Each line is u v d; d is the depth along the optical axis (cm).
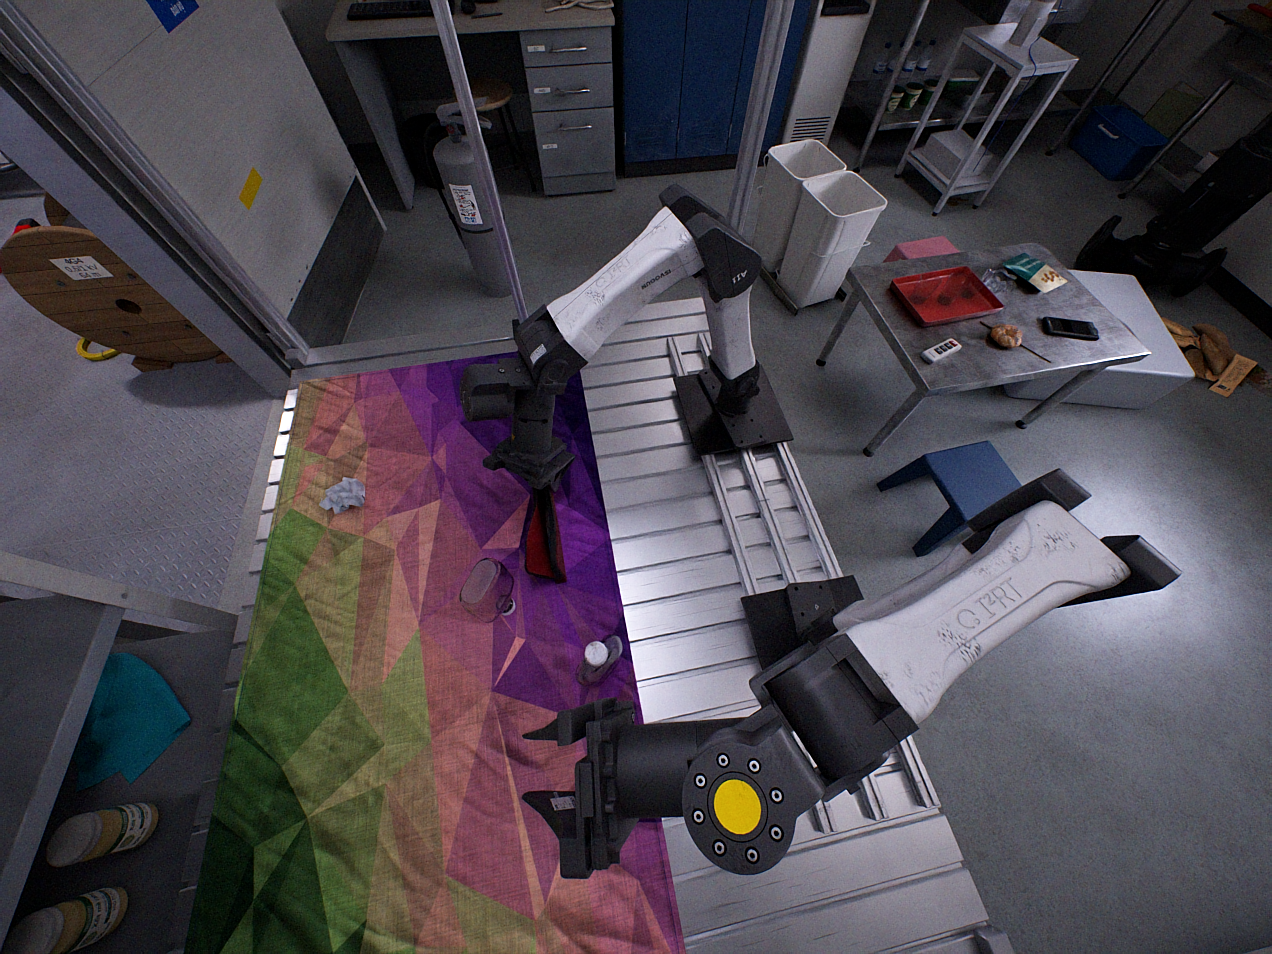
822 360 195.9
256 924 55.2
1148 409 188.6
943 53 274.9
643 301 53.6
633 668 69.4
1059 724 132.6
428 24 188.2
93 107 60.0
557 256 233.3
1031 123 219.0
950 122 256.5
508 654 70.3
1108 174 270.0
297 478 84.9
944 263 163.2
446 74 242.6
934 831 60.2
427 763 63.3
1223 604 149.8
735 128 251.6
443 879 57.4
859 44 234.9
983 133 216.5
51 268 154.6
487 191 75.7
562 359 53.9
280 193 166.4
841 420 184.7
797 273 203.6
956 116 256.4
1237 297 217.2
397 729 65.3
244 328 159.7
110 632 68.6
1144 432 183.0
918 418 185.5
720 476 83.6
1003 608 29.5
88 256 153.2
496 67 243.5
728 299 58.8
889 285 157.2
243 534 159.0
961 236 243.9
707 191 262.5
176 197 71.2
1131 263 214.0
